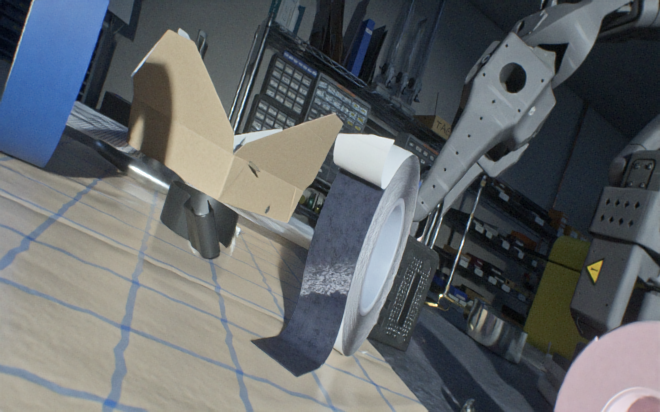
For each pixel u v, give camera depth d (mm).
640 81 3437
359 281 194
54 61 186
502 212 4028
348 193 189
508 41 259
